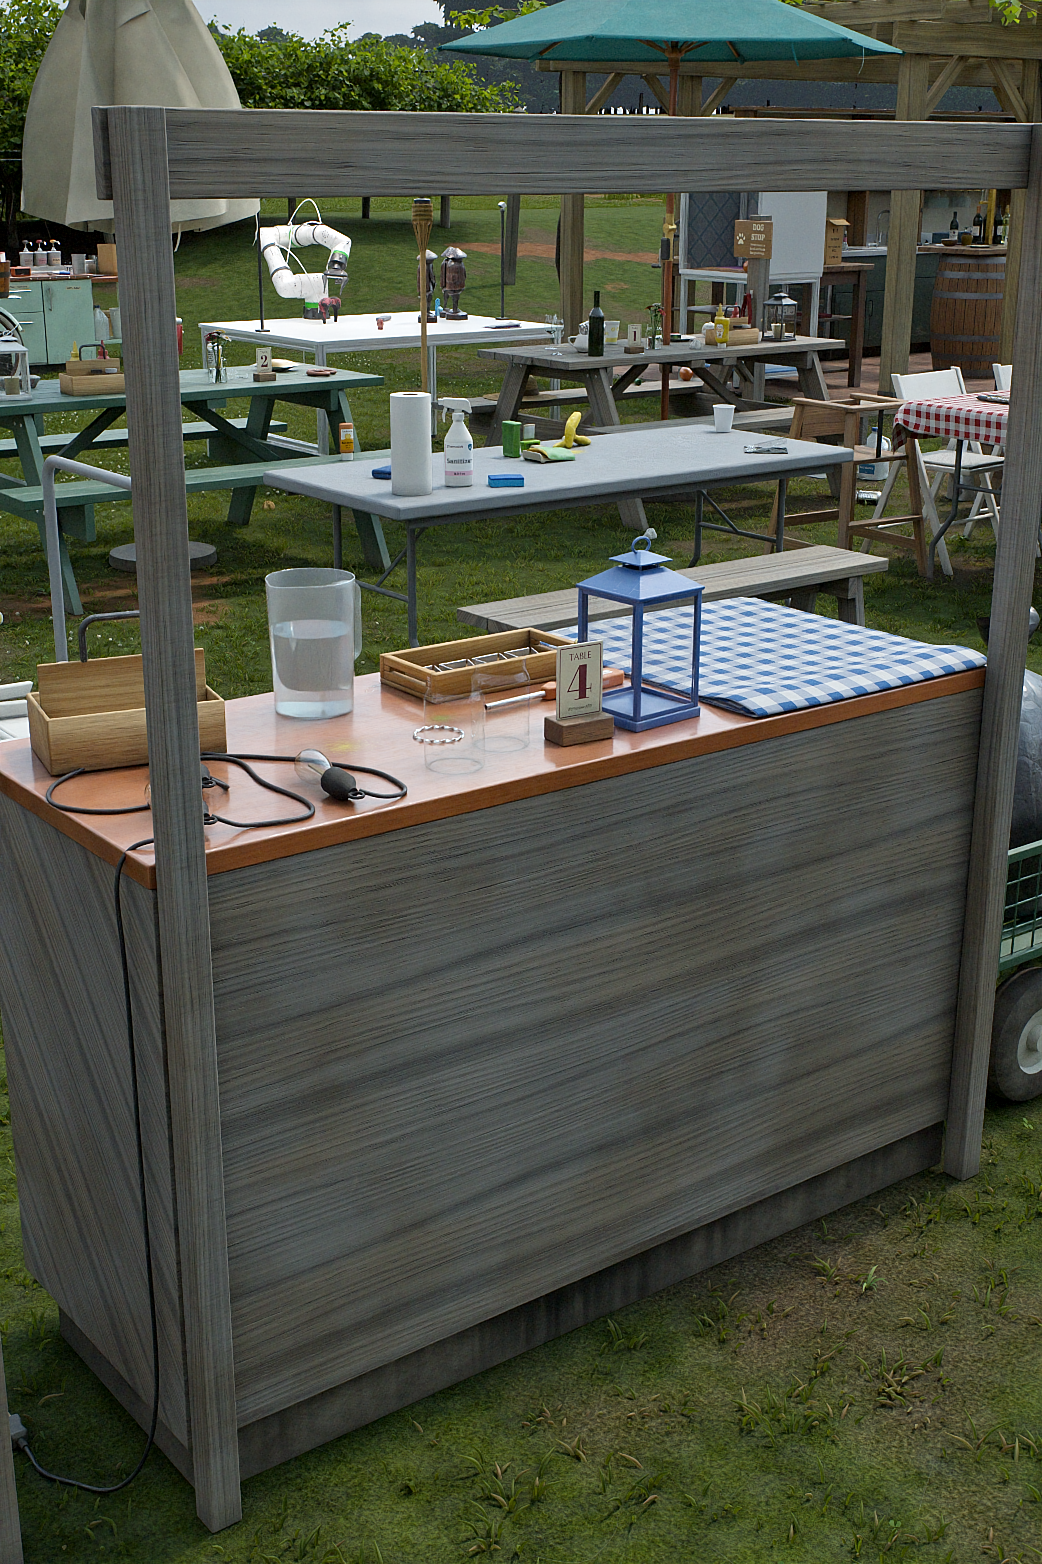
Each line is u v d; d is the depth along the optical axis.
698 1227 2.904
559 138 2.198
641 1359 2.723
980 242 14.765
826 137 2.452
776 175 2.416
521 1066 2.558
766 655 2.976
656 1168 2.782
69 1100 2.478
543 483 5.550
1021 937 3.366
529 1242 2.657
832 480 9.623
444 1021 2.452
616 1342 2.762
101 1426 2.576
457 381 14.440
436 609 7.217
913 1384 2.669
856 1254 2.985
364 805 2.314
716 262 13.650
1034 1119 3.405
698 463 5.919
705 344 9.453
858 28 12.887
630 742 2.565
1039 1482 2.472
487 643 2.944
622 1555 2.316
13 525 8.828
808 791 2.769
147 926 2.159
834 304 15.814
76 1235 2.557
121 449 10.971
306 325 10.404
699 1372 2.694
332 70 19.365
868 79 16.684
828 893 2.858
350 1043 2.365
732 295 15.859
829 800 2.803
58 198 7.575
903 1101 3.115
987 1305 2.847
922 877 2.989
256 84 19.186
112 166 1.873
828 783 2.792
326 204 25.627
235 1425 2.351
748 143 2.374
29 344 14.703
